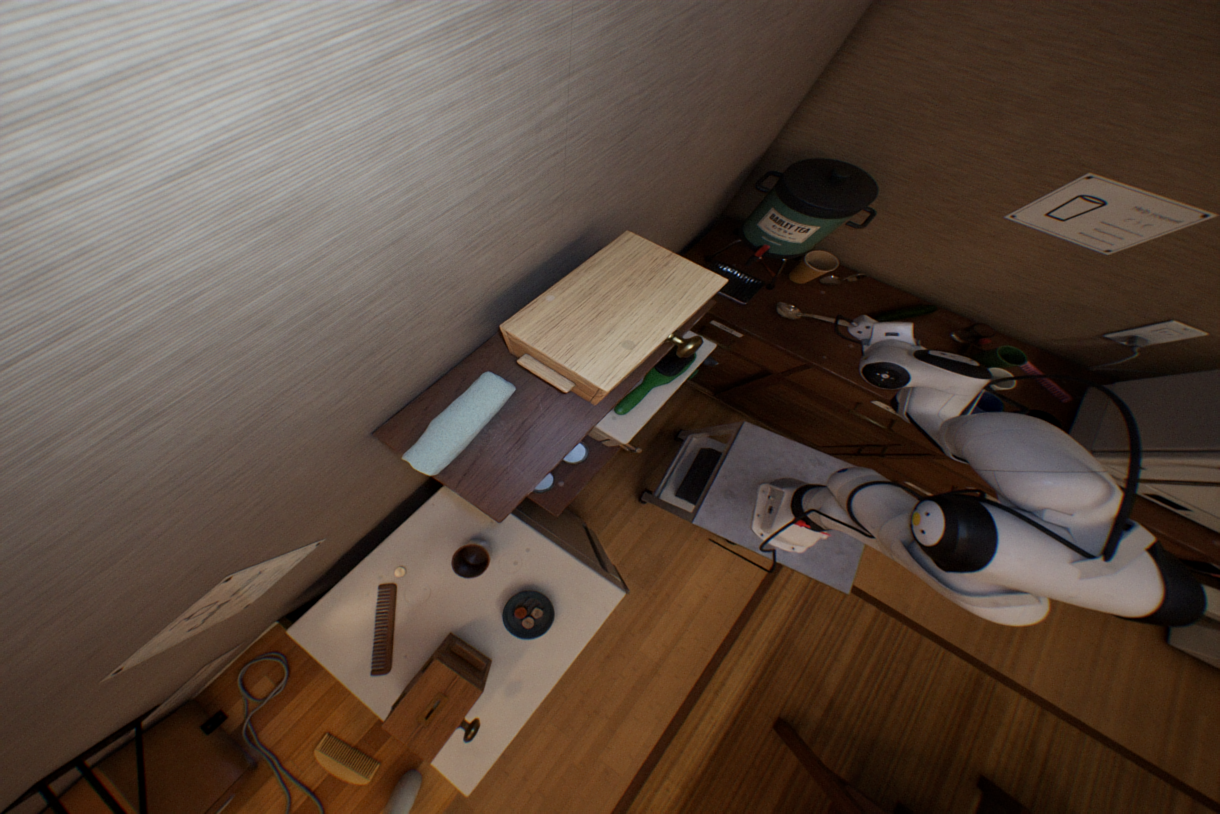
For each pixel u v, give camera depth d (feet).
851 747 4.294
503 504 1.377
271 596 2.179
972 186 2.830
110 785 1.981
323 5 0.441
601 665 4.570
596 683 4.495
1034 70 2.191
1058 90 2.207
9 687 0.966
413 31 0.532
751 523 3.358
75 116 0.366
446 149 0.729
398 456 1.992
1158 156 2.217
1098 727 4.415
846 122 2.914
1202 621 4.419
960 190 2.893
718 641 4.697
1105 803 4.138
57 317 0.473
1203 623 4.405
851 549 3.295
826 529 2.981
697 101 1.453
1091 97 2.163
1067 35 2.027
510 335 1.313
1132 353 3.232
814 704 4.452
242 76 0.434
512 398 1.554
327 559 2.533
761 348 3.837
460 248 1.008
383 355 1.122
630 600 4.865
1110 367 3.437
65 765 1.685
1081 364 3.561
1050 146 2.424
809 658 4.643
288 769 2.432
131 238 0.469
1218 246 2.401
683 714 4.388
